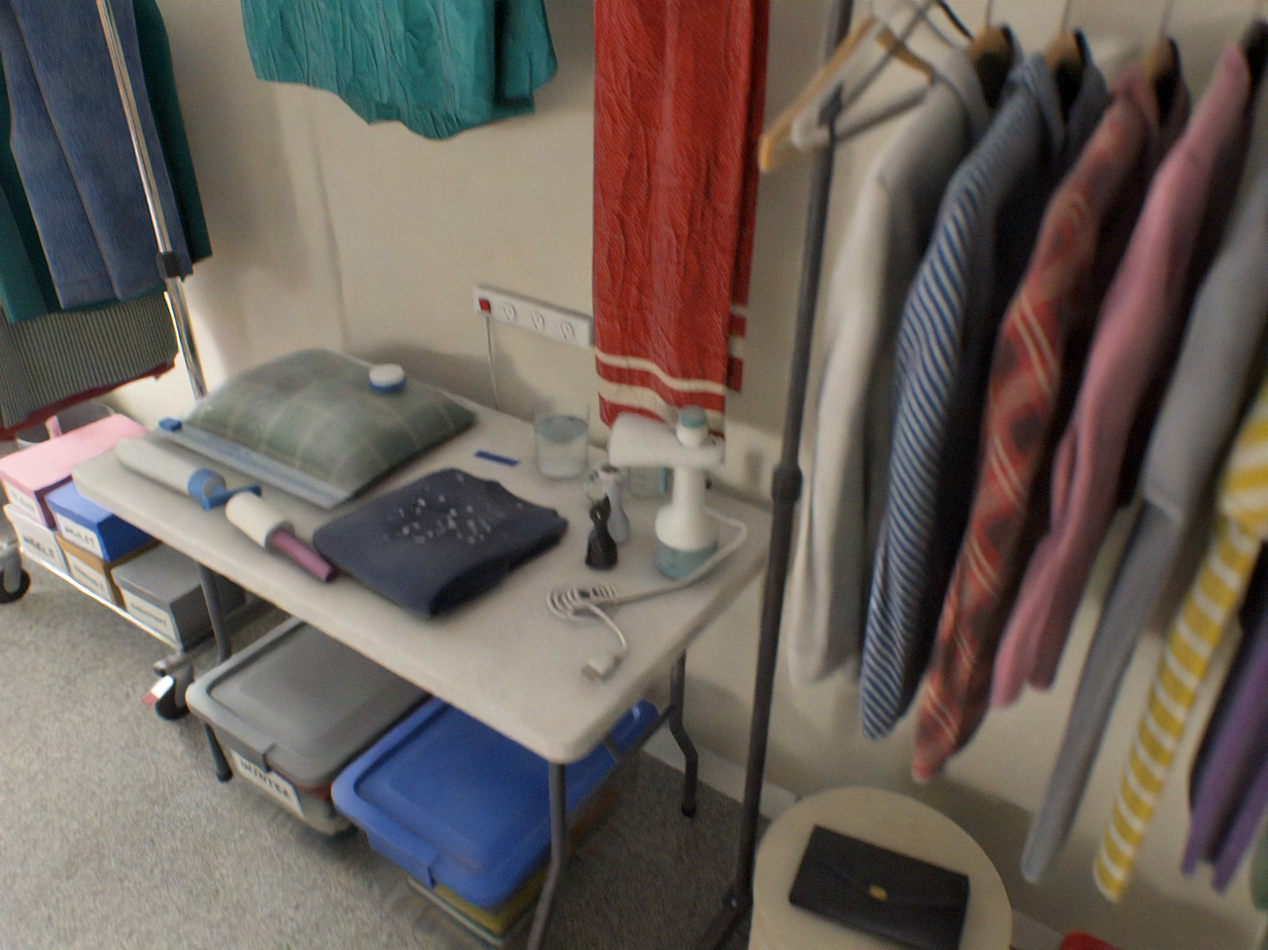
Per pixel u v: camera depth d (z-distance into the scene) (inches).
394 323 81.28
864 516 41.80
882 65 34.53
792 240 57.52
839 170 54.12
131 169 74.61
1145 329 28.92
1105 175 30.01
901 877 58.44
